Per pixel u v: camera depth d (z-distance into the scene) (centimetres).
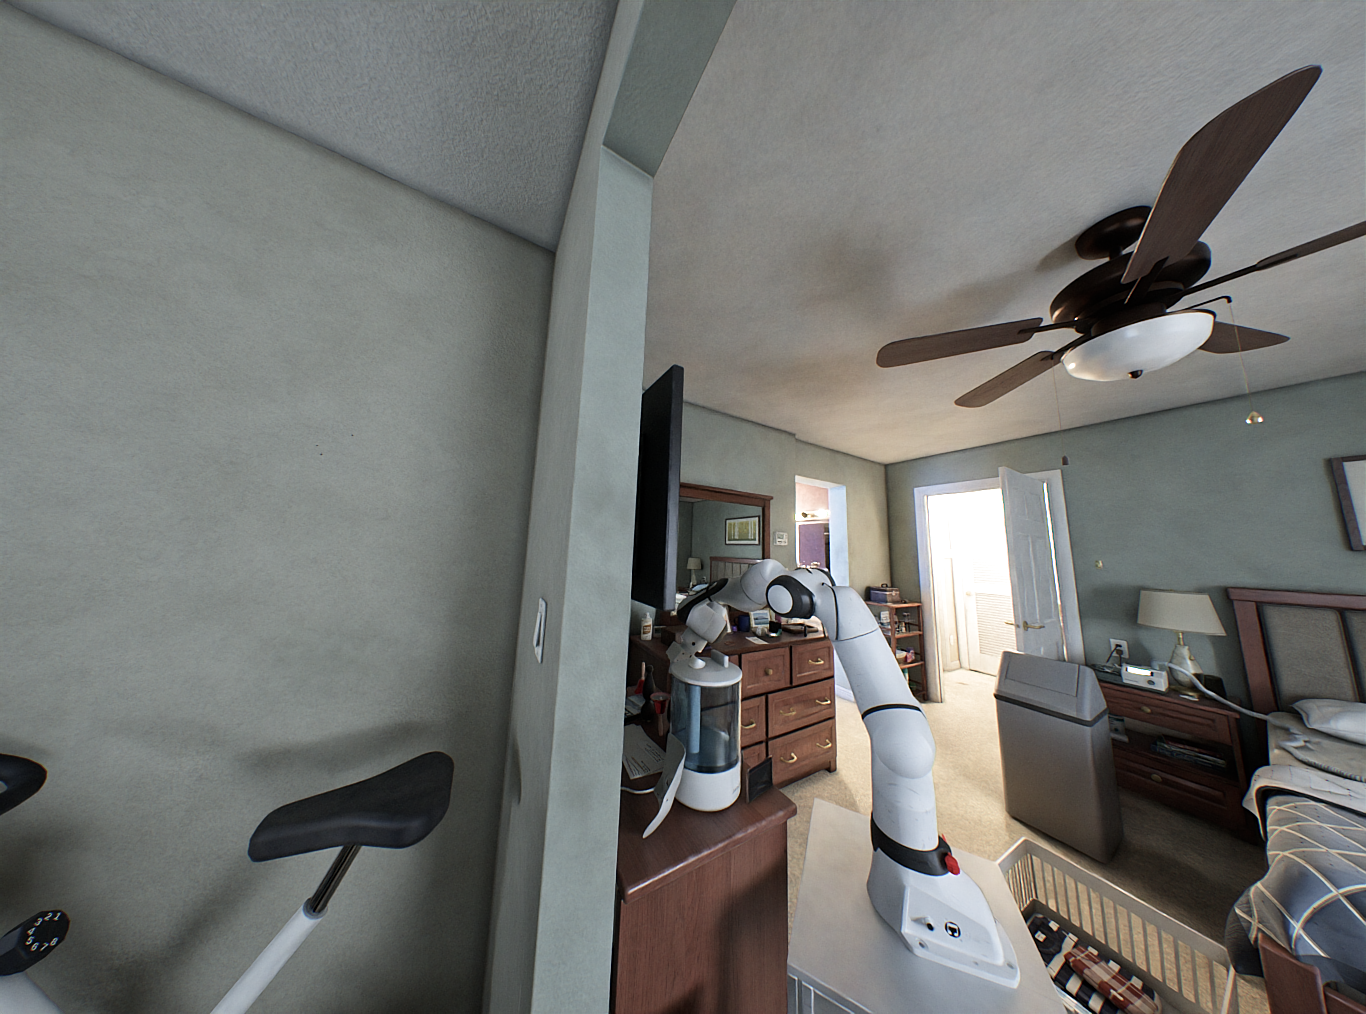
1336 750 138.3
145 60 75.8
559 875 49.8
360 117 84.6
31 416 64.9
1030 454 279.6
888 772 68.9
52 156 69.2
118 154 73.5
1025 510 243.6
